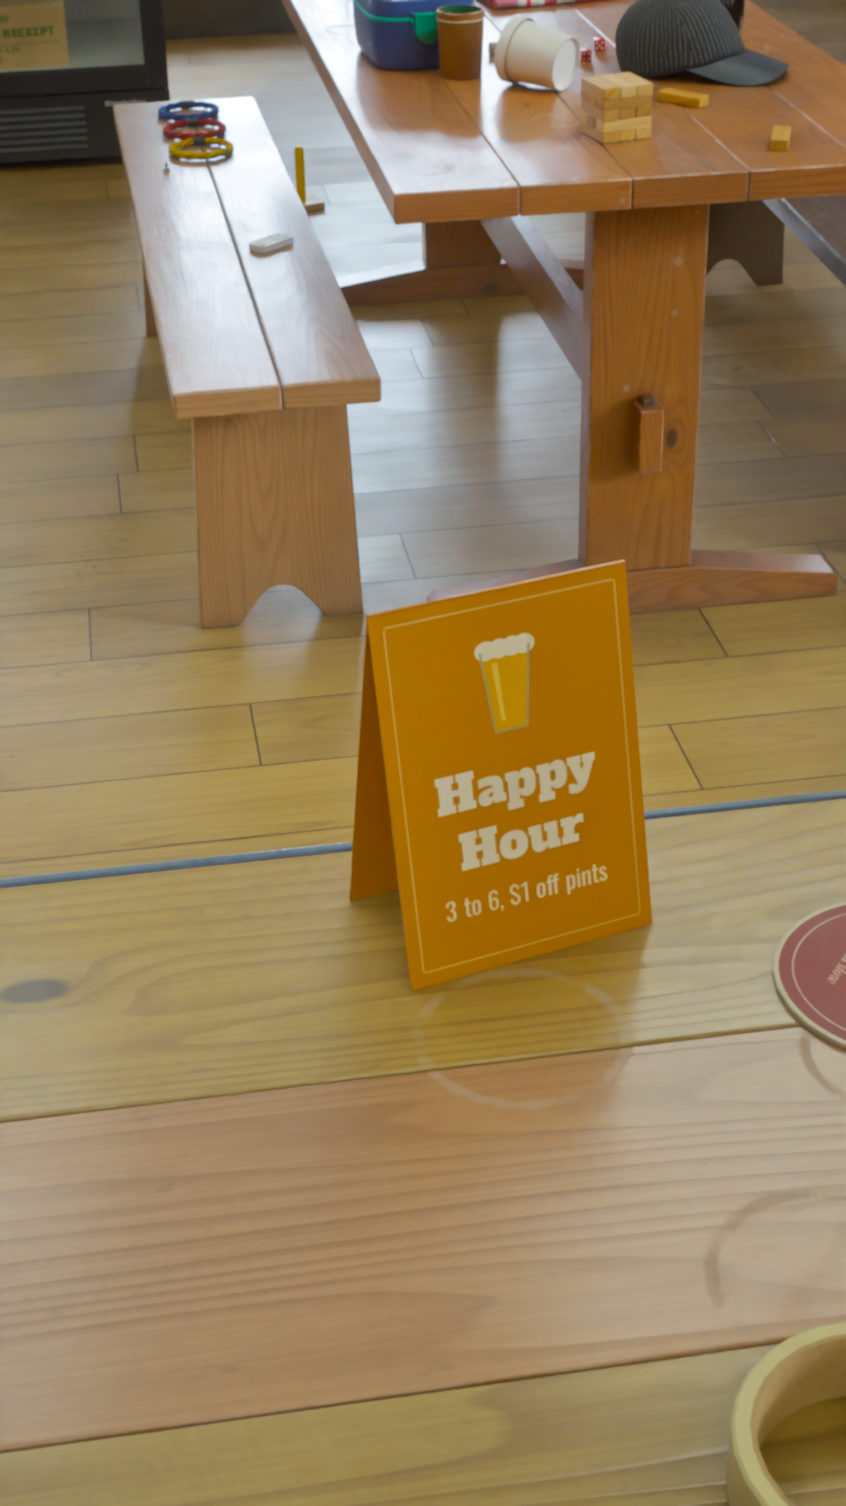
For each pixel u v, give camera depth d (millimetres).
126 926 796
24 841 2756
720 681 3090
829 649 3169
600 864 774
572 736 754
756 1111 697
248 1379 602
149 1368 606
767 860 825
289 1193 668
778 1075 713
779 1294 626
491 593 726
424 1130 693
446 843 746
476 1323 619
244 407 2942
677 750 2922
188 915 801
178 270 3388
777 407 4017
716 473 3750
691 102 3038
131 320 4525
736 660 3145
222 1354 610
